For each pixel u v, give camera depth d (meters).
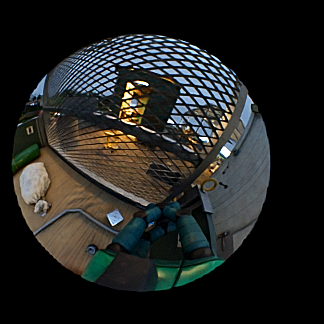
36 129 0.278
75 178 0.381
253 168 0.408
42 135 0.357
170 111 1.845
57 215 0.186
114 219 0.280
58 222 0.174
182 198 0.242
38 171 0.217
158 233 0.080
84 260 0.110
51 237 0.104
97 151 1.492
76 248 0.135
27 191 0.111
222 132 0.119
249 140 0.511
